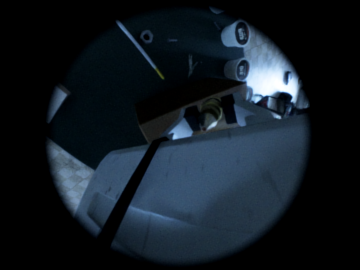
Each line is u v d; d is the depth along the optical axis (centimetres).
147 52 25.6
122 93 28.3
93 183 7.3
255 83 159.4
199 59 31.9
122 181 5.7
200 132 25.7
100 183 6.8
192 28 26.2
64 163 98.5
